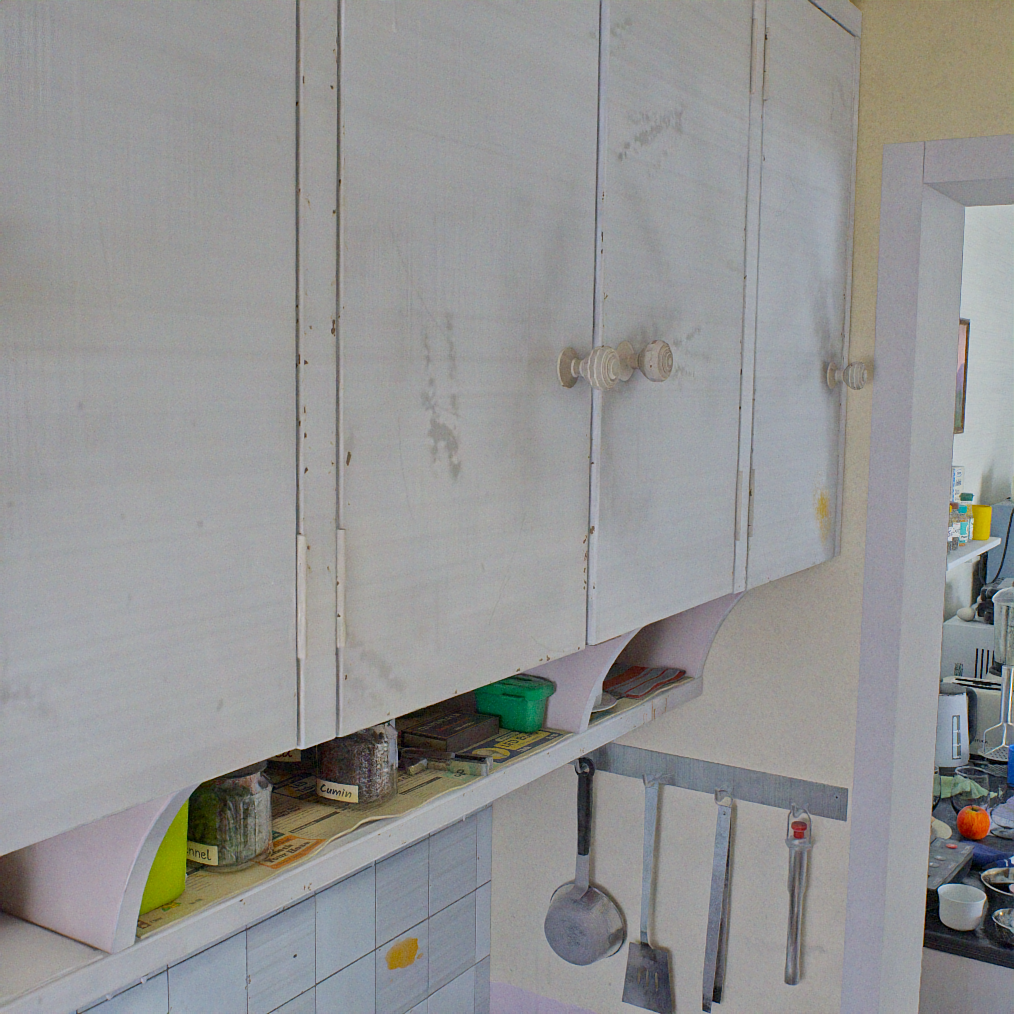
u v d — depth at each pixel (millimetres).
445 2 703
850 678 1403
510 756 1163
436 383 723
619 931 1576
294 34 602
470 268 743
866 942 1416
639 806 1568
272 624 620
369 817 973
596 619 901
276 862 902
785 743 1453
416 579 720
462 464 751
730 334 1083
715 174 1030
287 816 996
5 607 485
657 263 946
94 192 507
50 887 785
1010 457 4642
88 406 513
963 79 1282
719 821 1474
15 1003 697
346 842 948
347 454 660
